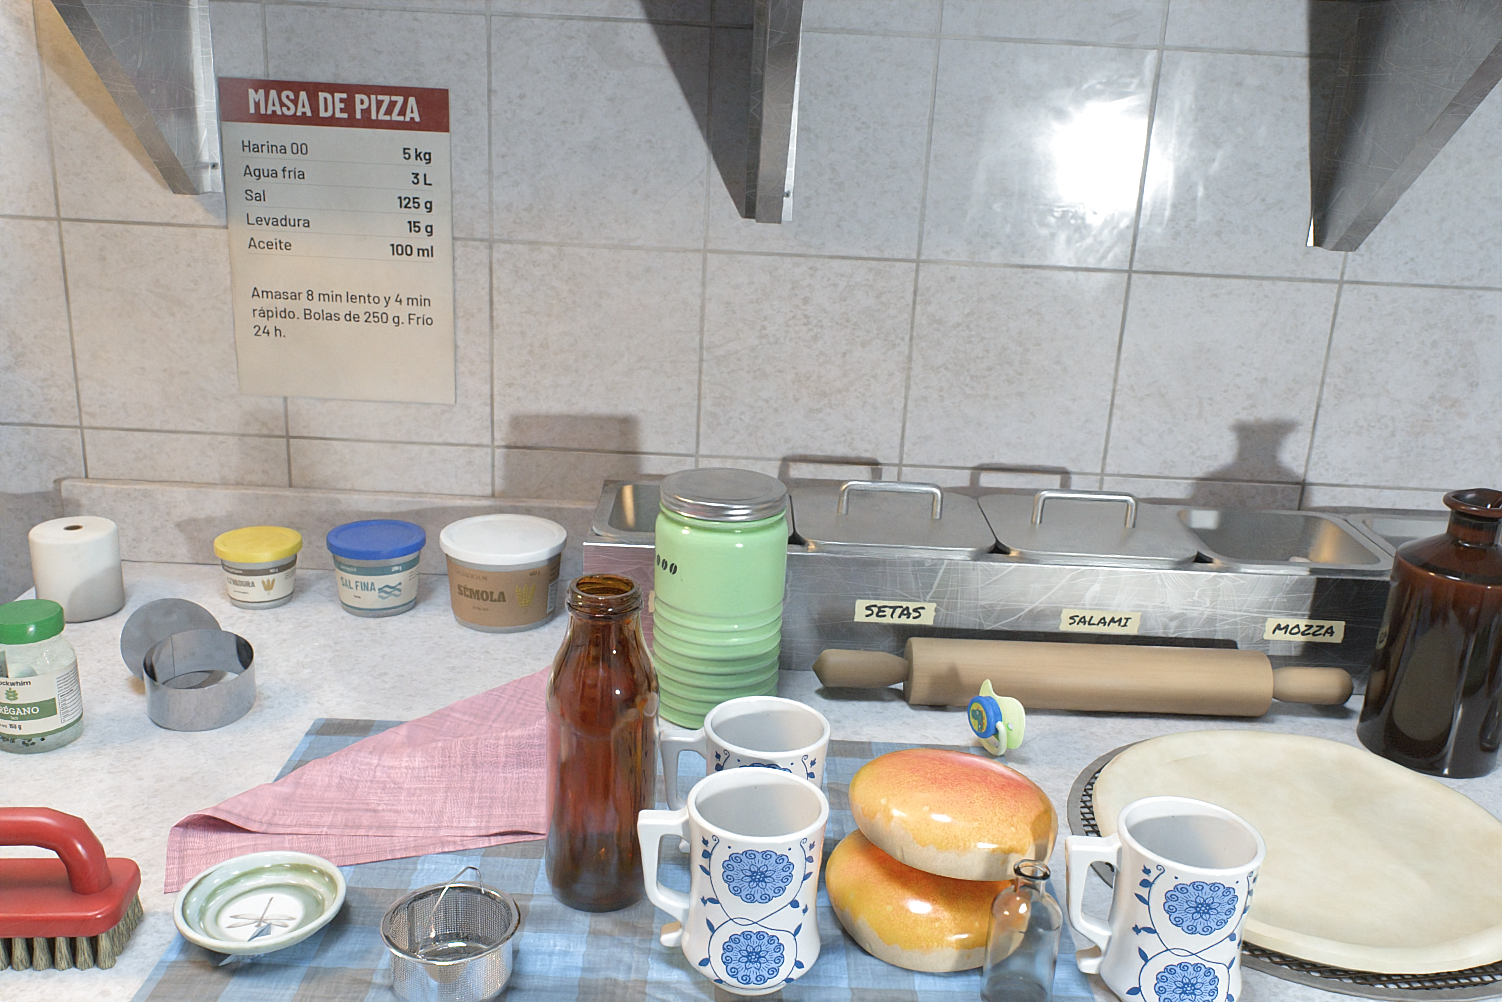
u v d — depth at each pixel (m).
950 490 1.351
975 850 0.766
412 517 1.335
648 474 1.345
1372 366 1.312
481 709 1.070
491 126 1.242
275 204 1.260
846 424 1.330
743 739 0.883
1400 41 1.130
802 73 1.227
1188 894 0.722
